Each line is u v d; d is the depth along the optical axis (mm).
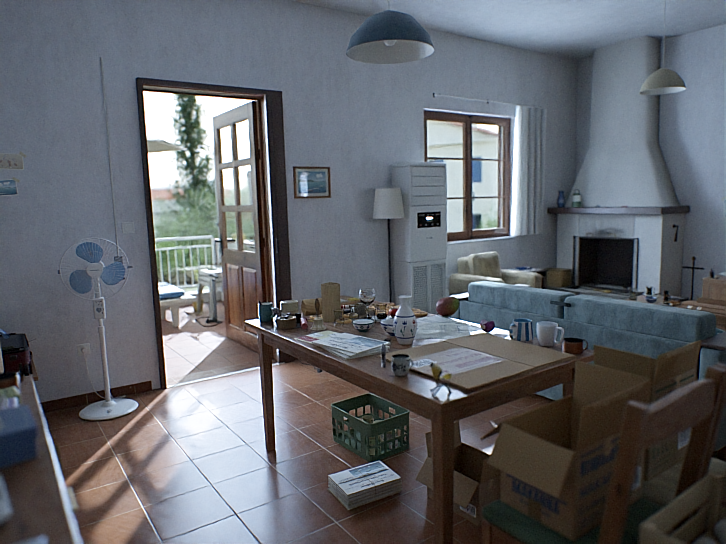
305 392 4016
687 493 1388
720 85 5546
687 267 5802
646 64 5846
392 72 5196
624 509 1280
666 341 2940
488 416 3478
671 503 1338
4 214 3518
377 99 5125
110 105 3820
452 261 5883
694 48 5710
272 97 4463
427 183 5160
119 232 3932
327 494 2606
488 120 6085
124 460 3010
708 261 5813
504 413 3518
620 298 5839
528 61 6294
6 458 1163
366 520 2384
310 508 2490
